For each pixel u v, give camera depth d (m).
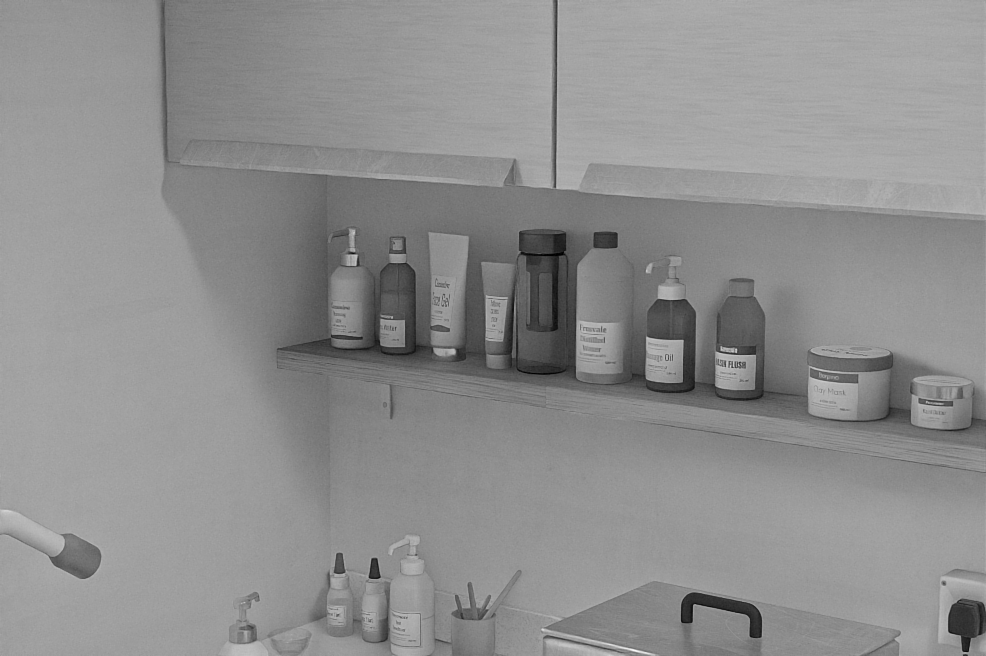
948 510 2.327
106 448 2.543
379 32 2.327
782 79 2.025
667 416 2.370
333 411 2.878
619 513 2.604
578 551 2.651
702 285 2.485
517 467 2.694
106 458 2.545
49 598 2.491
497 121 2.243
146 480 2.605
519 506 2.700
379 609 2.778
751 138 2.055
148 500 2.611
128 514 2.585
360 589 2.871
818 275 2.388
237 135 2.482
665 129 2.114
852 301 2.366
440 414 2.761
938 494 2.332
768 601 2.488
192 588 2.693
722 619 2.328
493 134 2.248
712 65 2.071
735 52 2.053
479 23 2.240
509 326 2.577
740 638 2.259
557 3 2.187
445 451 2.764
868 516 2.390
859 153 1.985
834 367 2.258
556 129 2.209
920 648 2.372
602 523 2.622
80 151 2.460
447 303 2.622
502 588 2.736
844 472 2.401
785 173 2.037
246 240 2.710
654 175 2.117
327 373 2.683
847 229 2.358
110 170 2.502
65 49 2.425
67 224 2.455
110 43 2.481
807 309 2.403
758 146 2.051
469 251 2.695
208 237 2.652
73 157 2.452
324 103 2.391
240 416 2.735
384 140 2.343
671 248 2.505
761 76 2.039
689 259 2.492
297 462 2.839
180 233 2.610
